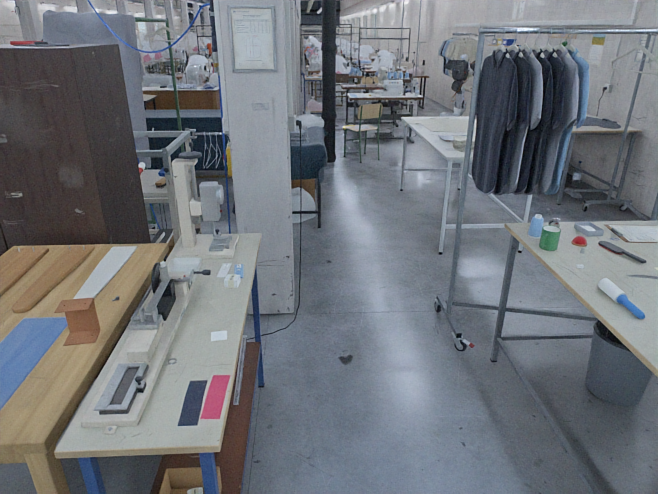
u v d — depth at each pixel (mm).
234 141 2812
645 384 2447
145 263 2066
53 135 2107
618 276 1988
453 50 9600
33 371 1415
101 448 1131
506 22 8347
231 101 2720
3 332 1595
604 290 1837
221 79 2702
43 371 1415
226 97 2713
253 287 2374
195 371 1385
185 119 5903
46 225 2272
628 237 2350
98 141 2228
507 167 2530
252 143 2822
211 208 2051
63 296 1810
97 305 1752
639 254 2183
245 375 2259
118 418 1188
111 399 1226
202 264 2013
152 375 1335
